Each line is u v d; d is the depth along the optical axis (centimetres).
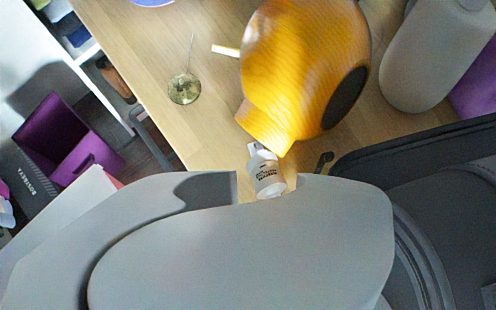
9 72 83.4
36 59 85.4
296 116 16.3
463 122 13.2
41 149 101.1
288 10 12.4
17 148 112.0
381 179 13.7
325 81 14.2
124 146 112.8
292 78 14.2
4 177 103.5
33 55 83.6
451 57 15.2
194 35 21.5
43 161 98.8
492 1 19.1
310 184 6.7
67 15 61.5
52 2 57.1
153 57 21.8
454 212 8.3
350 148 22.2
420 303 9.3
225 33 21.4
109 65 81.5
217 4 21.1
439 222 8.3
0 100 89.6
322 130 18.1
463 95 19.5
